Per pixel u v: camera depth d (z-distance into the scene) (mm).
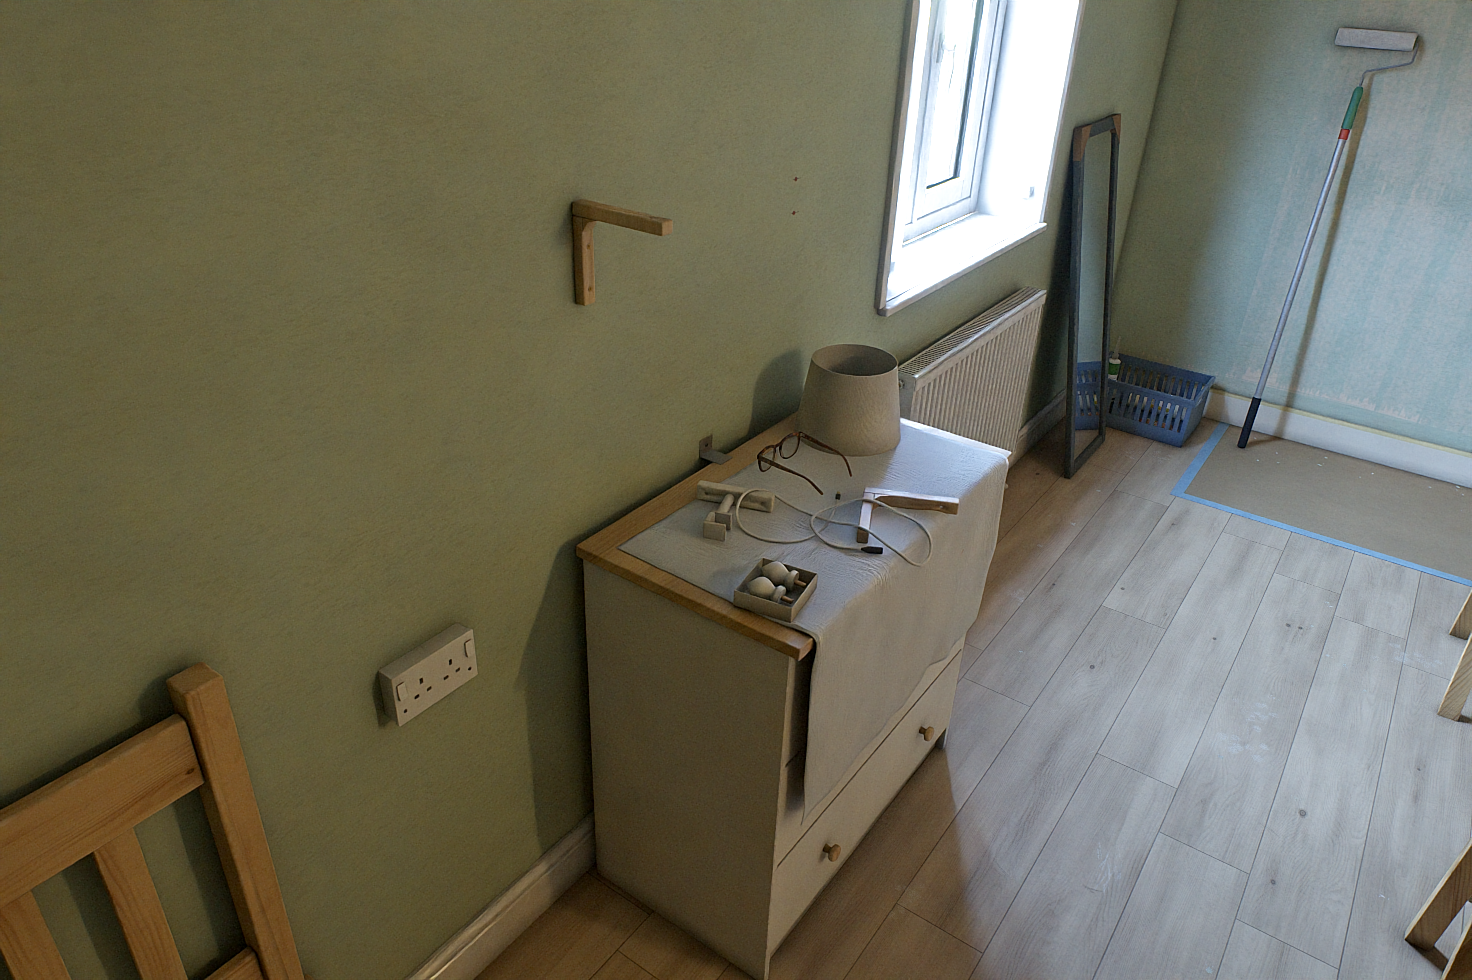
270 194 1085
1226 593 3021
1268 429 4001
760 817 1669
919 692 2090
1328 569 3157
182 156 999
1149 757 2405
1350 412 3822
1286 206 3689
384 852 1564
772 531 1724
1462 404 3600
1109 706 2559
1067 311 3726
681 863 1862
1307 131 3563
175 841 1243
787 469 1836
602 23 1400
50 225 923
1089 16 2956
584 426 1641
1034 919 1998
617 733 1824
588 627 1752
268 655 1270
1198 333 4037
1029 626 2843
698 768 1719
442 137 1242
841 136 2018
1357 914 2035
